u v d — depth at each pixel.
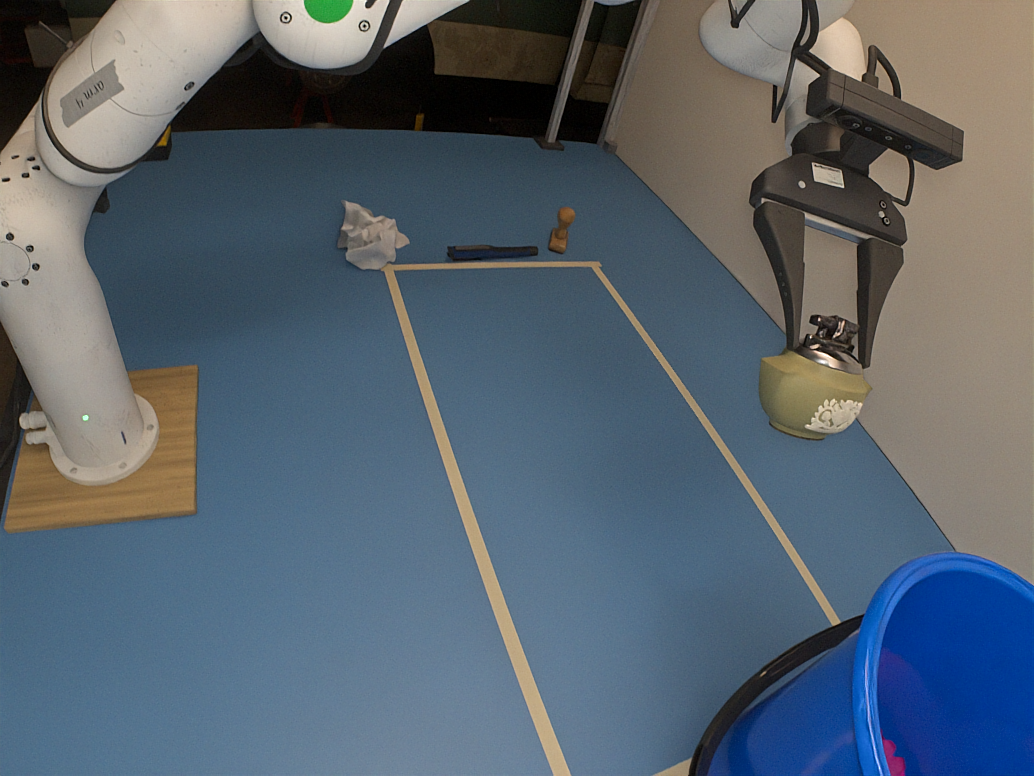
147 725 0.382
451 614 0.525
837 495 0.749
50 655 0.391
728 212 1.109
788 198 0.400
